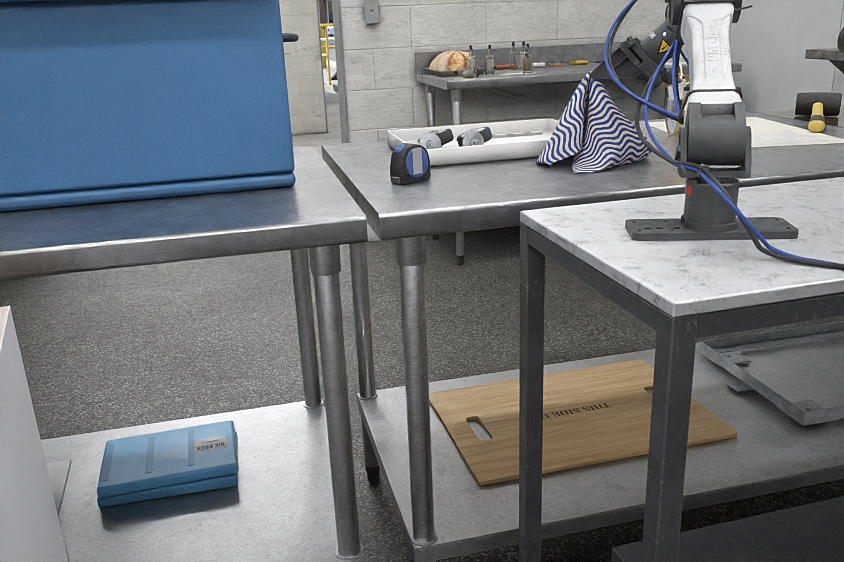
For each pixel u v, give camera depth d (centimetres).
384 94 400.9
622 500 150.9
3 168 122.9
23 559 66.6
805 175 130.7
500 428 176.5
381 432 179.2
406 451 171.0
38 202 125.7
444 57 373.0
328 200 124.7
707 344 211.5
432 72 380.5
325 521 148.3
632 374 199.8
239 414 190.1
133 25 121.1
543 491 154.8
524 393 119.5
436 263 381.0
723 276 81.8
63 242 106.5
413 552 140.7
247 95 128.5
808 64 349.9
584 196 121.8
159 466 159.5
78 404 252.6
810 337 216.7
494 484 157.7
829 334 218.1
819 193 115.1
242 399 251.4
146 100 125.0
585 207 112.6
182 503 155.7
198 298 345.9
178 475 156.7
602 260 88.9
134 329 313.4
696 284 79.8
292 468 166.3
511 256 387.1
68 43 119.7
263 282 363.6
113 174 127.2
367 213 125.4
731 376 199.2
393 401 193.4
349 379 262.3
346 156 163.9
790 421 176.8
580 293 332.9
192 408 246.9
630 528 181.5
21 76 119.5
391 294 341.0
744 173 92.7
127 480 155.1
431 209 116.6
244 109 129.1
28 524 72.5
